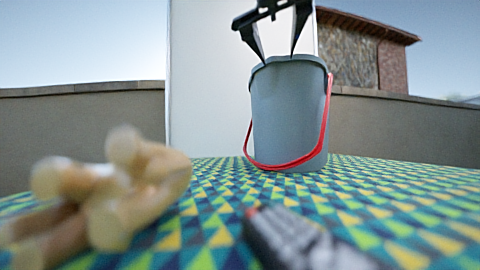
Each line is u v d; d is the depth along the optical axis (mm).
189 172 138
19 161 737
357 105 1069
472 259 62
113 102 825
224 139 810
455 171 235
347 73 5848
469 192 140
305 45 870
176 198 125
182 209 156
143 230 115
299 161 288
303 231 78
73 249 76
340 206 147
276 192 202
